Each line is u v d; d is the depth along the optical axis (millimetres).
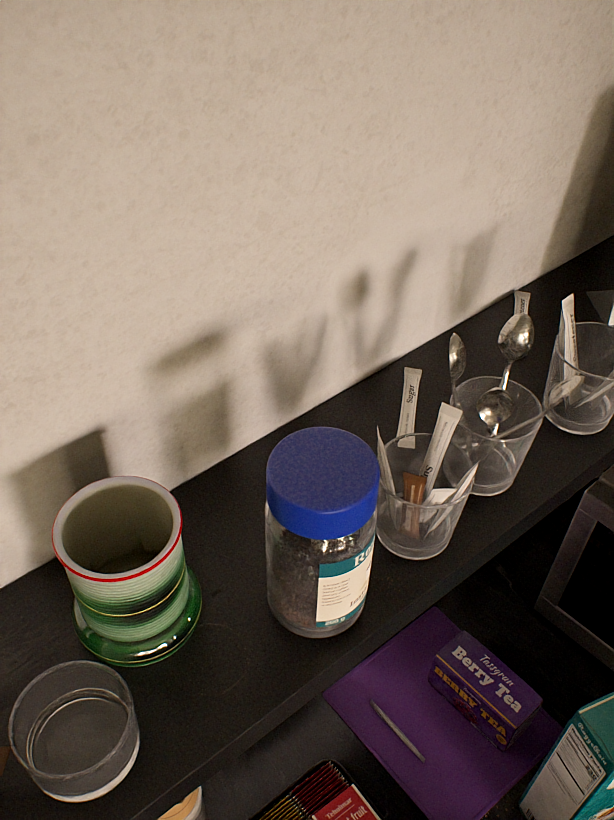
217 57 474
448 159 674
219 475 708
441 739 1097
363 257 678
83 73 427
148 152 482
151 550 614
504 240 812
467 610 1235
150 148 481
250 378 676
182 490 696
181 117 482
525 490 699
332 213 620
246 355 655
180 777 533
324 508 490
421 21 562
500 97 670
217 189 533
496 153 714
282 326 663
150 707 565
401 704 1130
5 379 513
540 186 795
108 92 443
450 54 600
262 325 646
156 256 533
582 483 733
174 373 612
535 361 812
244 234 573
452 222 733
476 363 810
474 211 746
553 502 709
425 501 597
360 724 1110
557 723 1113
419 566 646
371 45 545
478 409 613
